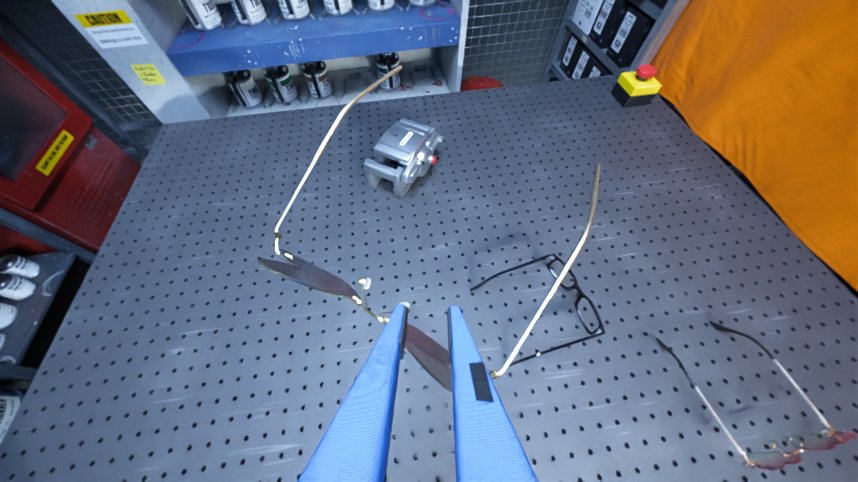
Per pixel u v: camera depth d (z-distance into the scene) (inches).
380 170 22.08
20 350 46.65
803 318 18.20
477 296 19.54
